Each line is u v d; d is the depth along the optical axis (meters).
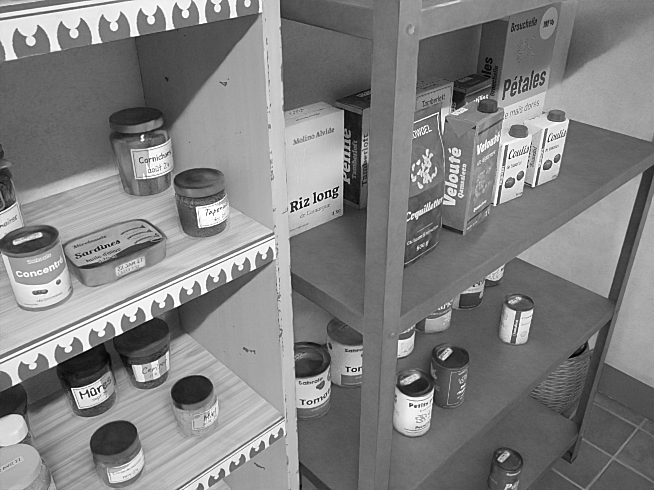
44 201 0.857
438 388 1.271
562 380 1.896
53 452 0.898
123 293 0.677
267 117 0.713
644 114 1.674
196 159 0.868
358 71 1.219
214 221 0.758
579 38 1.727
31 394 0.990
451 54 1.401
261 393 0.987
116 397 0.988
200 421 0.899
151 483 0.853
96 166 0.920
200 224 0.753
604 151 1.341
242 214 0.824
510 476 1.571
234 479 1.214
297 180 1.005
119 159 0.838
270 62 0.683
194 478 0.865
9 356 0.604
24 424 0.823
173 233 0.783
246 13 0.640
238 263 0.767
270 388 0.957
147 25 0.573
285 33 1.064
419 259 0.986
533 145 1.164
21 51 0.509
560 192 1.181
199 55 0.769
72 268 0.694
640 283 1.856
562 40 1.718
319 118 0.984
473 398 1.312
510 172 1.115
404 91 0.683
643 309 1.879
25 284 0.634
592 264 1.950
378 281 0.809
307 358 1.249
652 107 1.653
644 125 1.684
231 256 0.754
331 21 0.708
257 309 0.896
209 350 1.076
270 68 0.686
